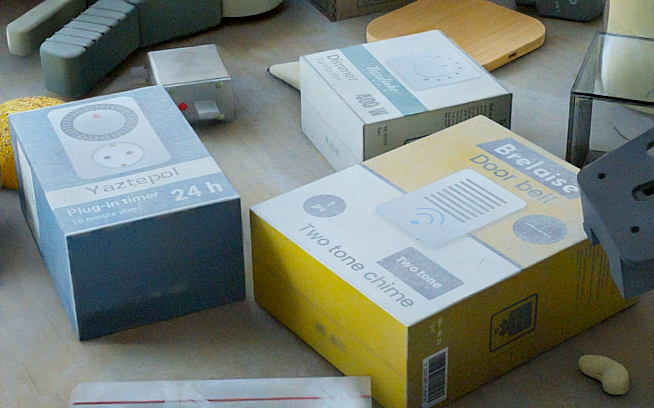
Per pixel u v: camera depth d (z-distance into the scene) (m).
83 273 0.659
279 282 0.675
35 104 0.809
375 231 0.657
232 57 0.942
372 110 0.770
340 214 0.670
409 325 0.595
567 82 0.907
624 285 0.436
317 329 0.660
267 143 0.841
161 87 0.774
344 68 0.815
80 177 0.692
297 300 0.667
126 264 0.666
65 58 0.865
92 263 0.658
